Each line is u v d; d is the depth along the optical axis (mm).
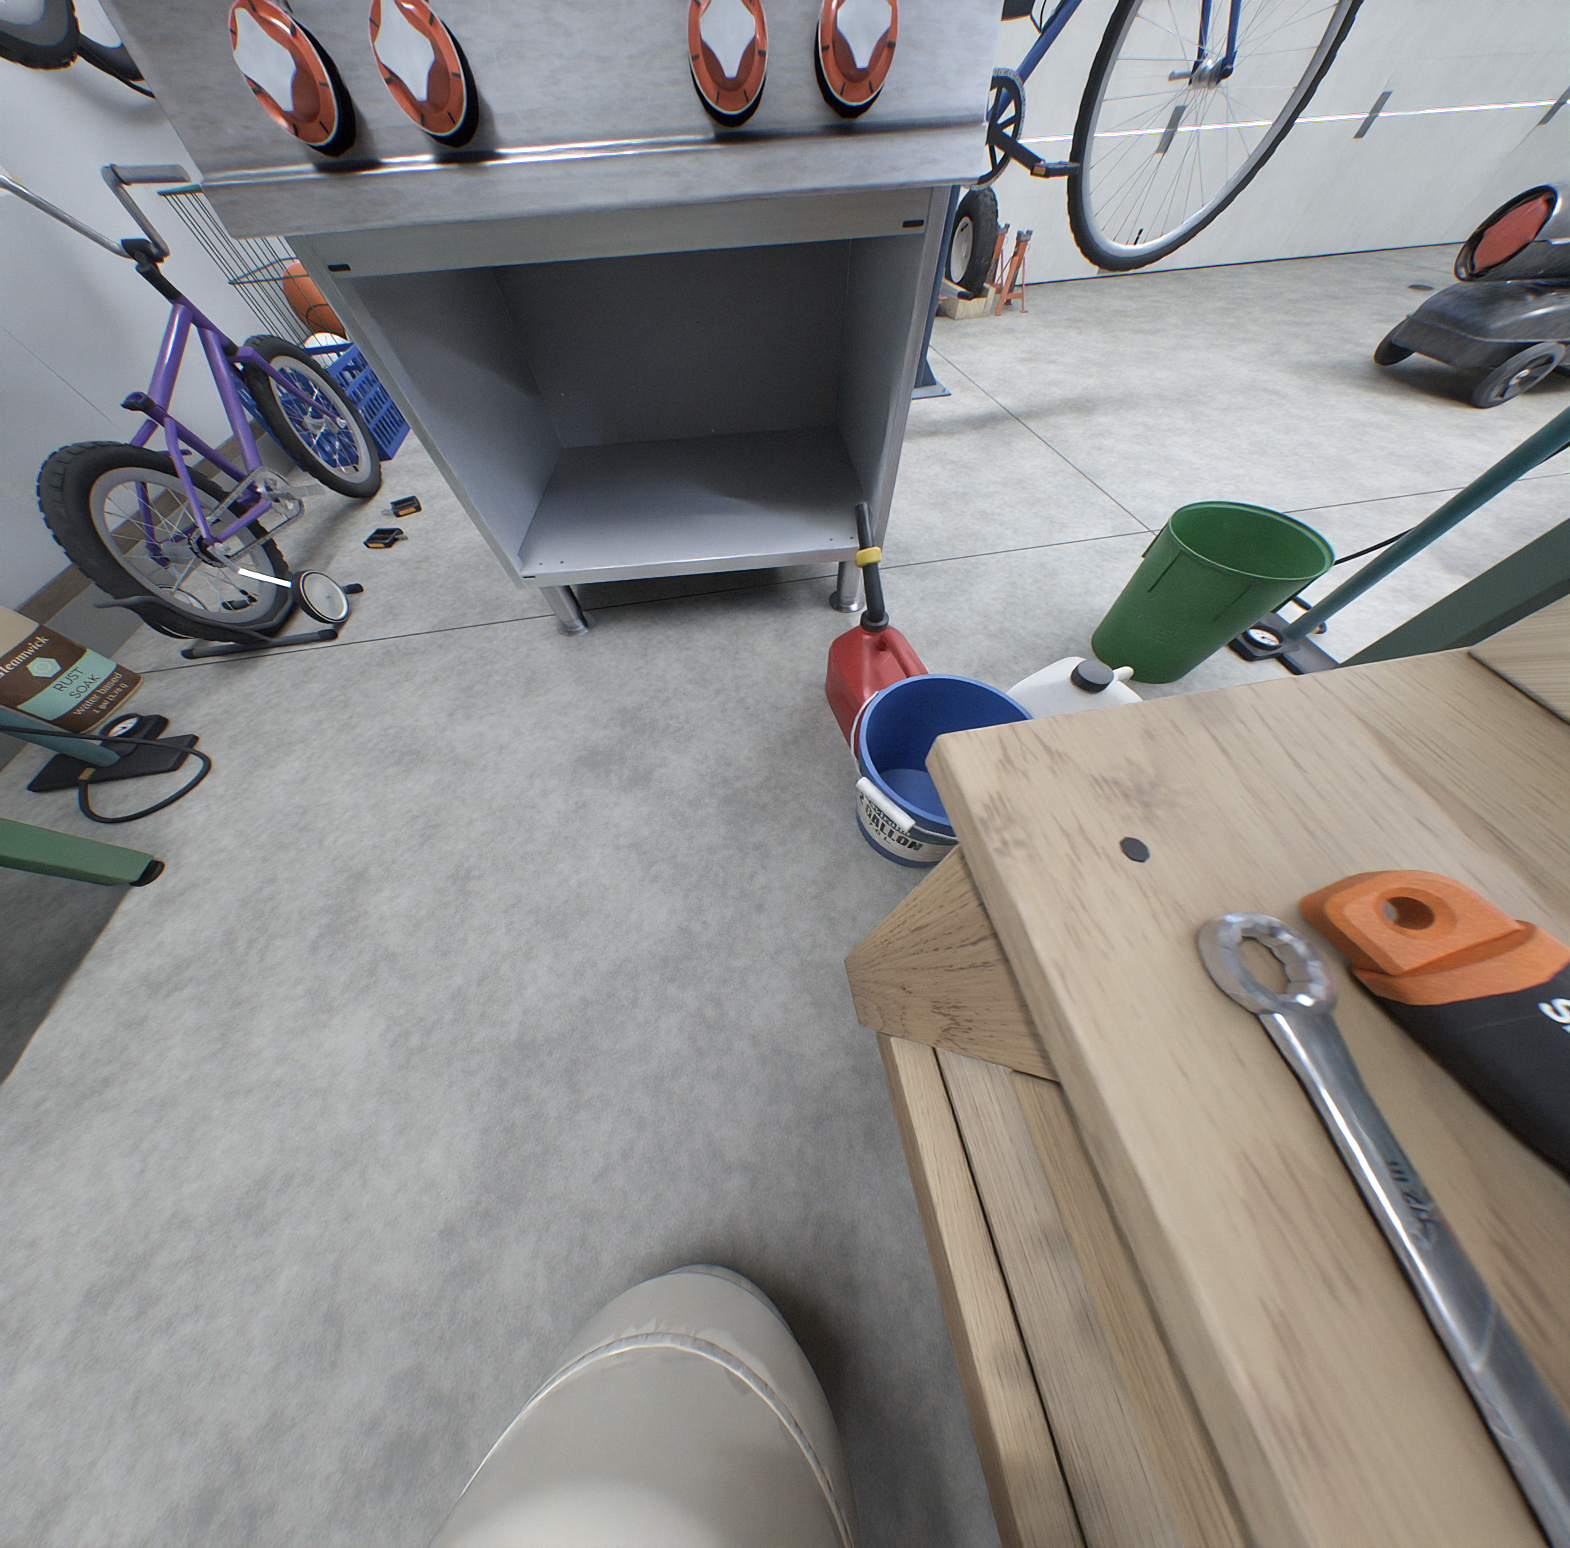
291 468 1609
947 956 219
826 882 689
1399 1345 71
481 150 414
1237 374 1754
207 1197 512
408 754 862
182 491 931
